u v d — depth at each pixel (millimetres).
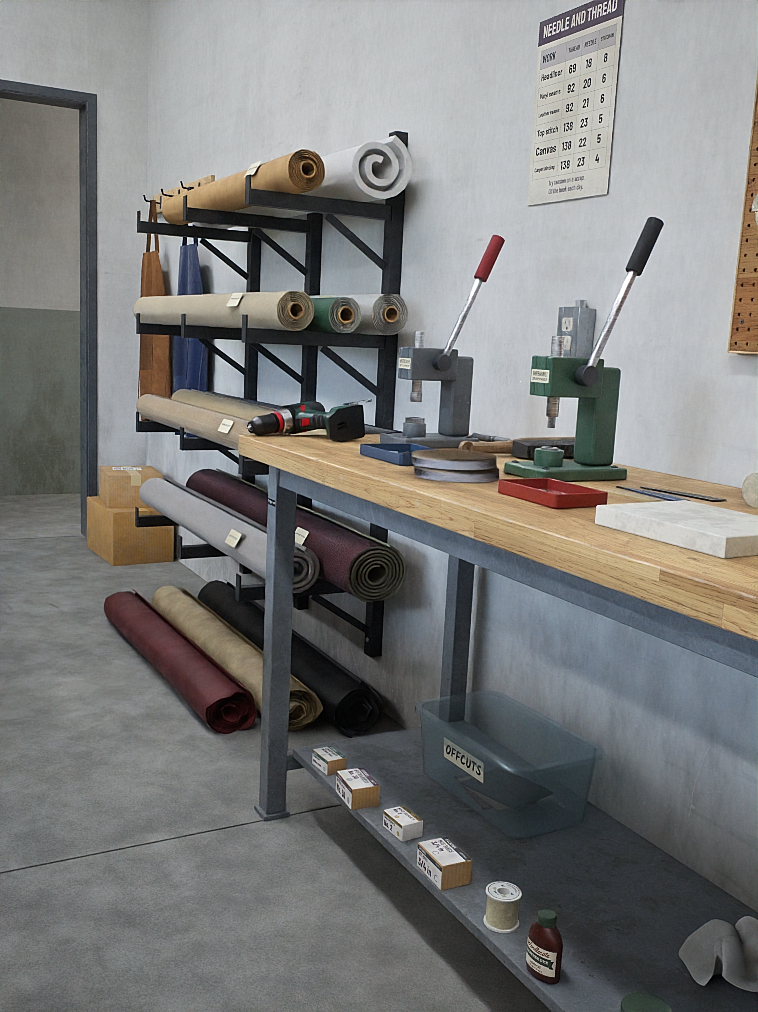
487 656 2536
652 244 1732
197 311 3139
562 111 2185
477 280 2148
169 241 4806
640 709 2049
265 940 1878
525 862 1876
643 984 1533
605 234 2085
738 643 1078
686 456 1909
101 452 5237
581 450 1813
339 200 2724
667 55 1911
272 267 3684
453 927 1949
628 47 2003
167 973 1768
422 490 1559
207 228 3670
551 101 2217
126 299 5159
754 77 1734
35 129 6139
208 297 3092
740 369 1786
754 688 1787
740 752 1821
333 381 3266
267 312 2630
